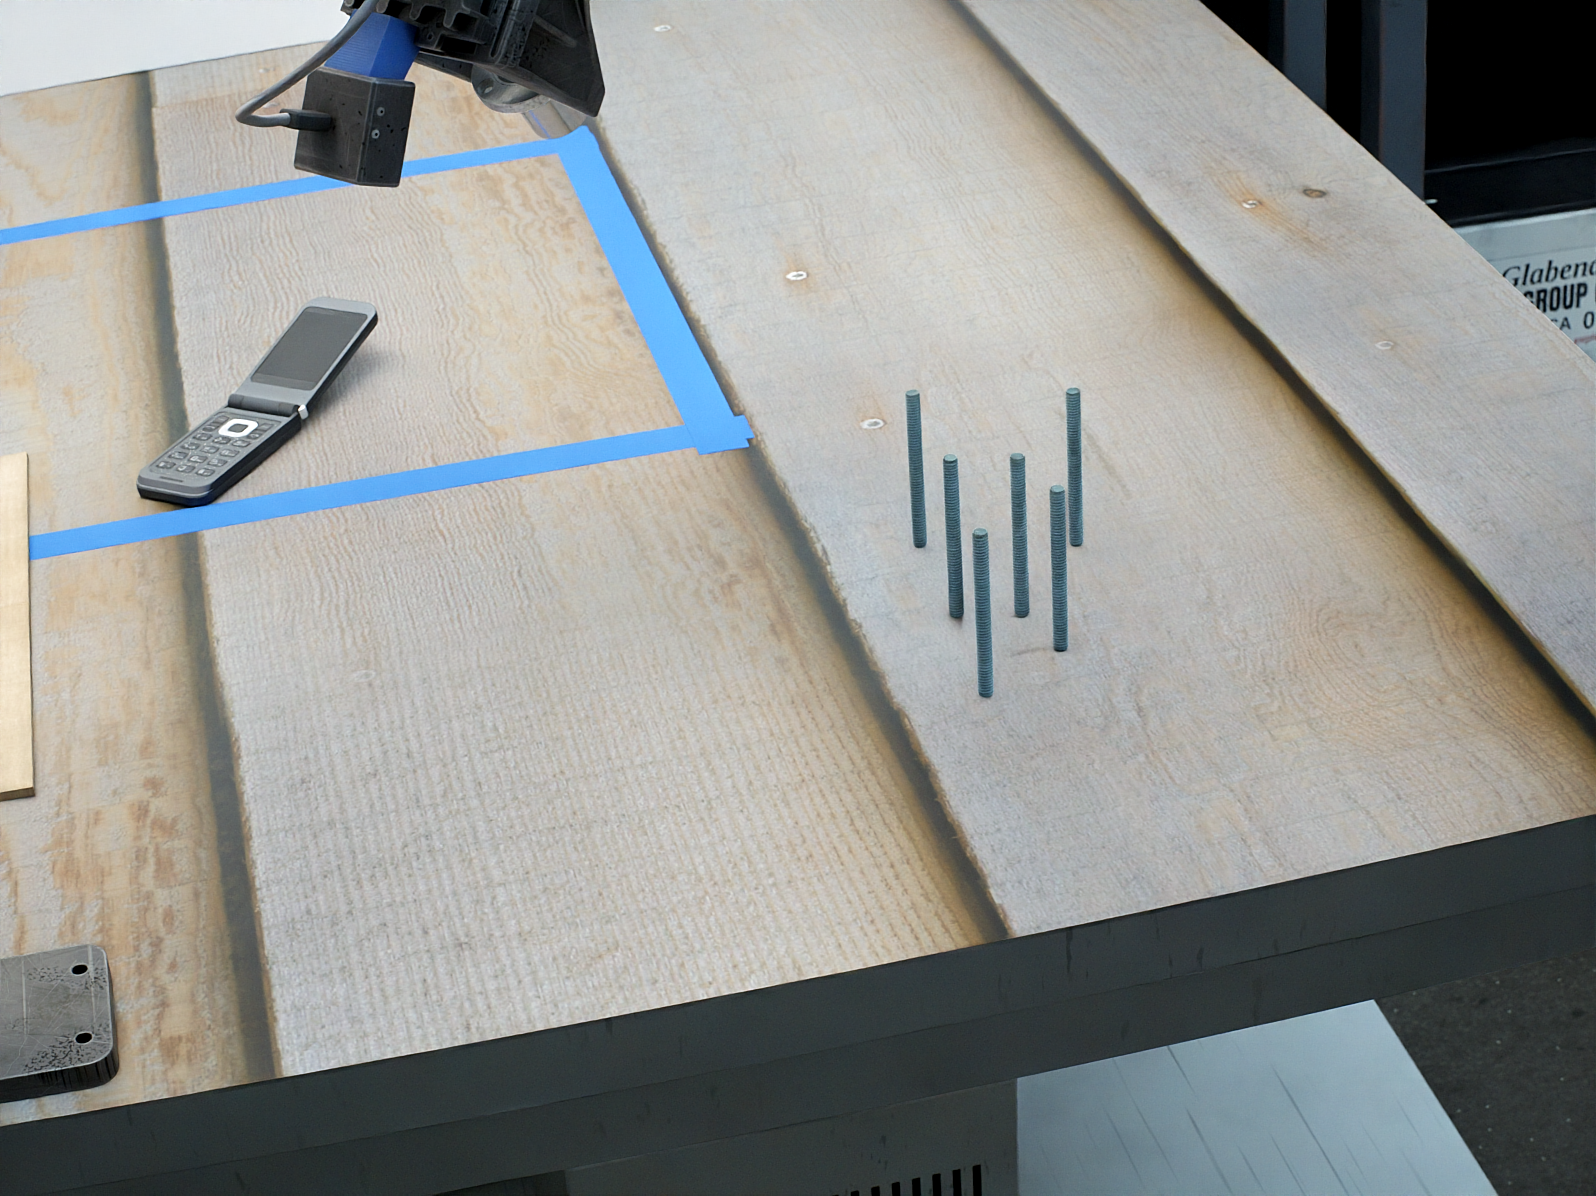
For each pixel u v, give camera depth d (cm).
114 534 132.3
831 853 107.9
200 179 168.6
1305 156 160.8
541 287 152.0
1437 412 134.1
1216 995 107.6
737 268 152.3
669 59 179.8
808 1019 102.5
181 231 162.1
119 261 159.2
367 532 130.9
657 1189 137.6
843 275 150.7
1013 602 122.1
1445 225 151.9
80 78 184.9
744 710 116.5
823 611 122.5
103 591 127.9
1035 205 156.9
